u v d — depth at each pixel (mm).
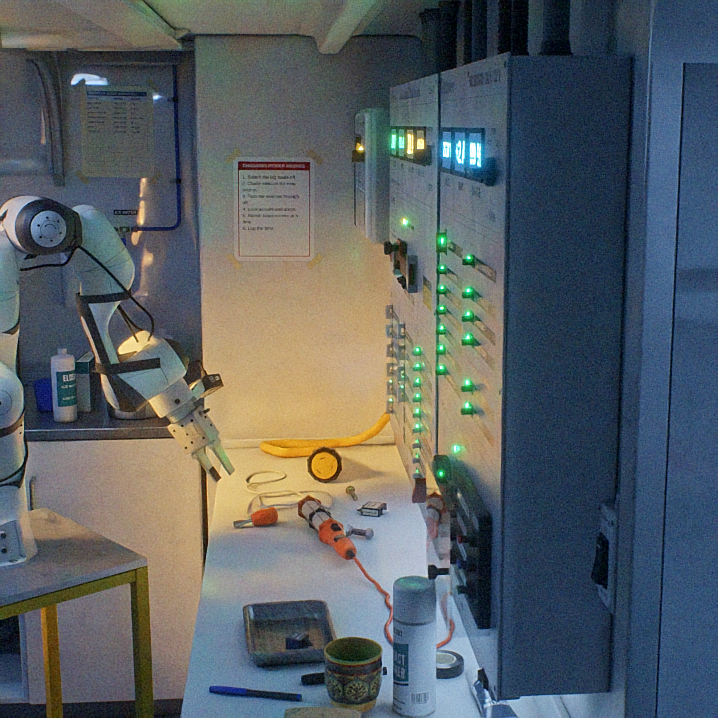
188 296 3881
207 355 3264
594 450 1404
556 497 1411
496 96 1378
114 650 3461
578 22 1558
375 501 2809
